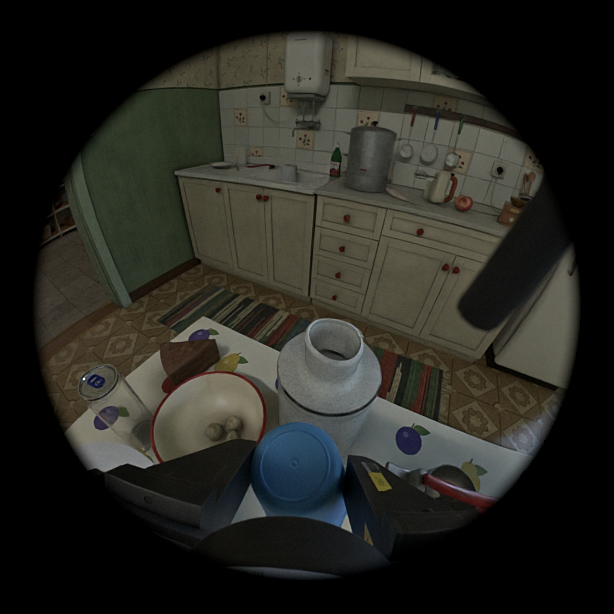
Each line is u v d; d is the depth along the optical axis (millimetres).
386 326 1660
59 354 1327
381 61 1007
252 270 1933
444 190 1187
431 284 1306
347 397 276
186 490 65
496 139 1159
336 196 1272
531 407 1213
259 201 1532
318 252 1534
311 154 1734
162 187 1686
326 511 112
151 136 1455
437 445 376
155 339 1508
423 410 1216
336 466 118
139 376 450
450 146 1309
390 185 1545
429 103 1229
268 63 1477
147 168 1528
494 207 1370
